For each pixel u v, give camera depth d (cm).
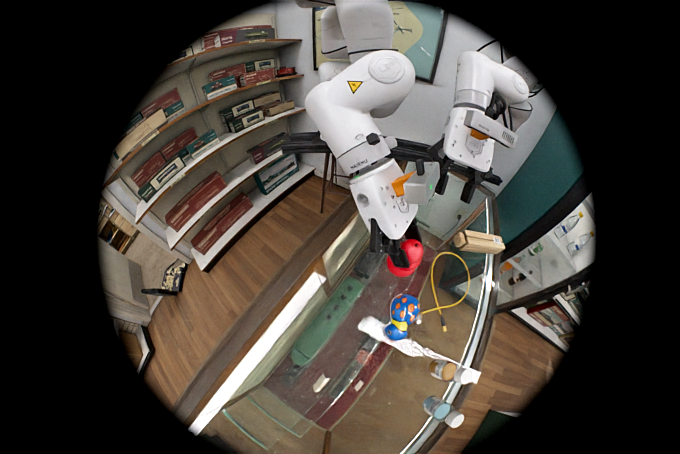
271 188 161.1
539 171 38.5
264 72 72.7
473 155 19.1
